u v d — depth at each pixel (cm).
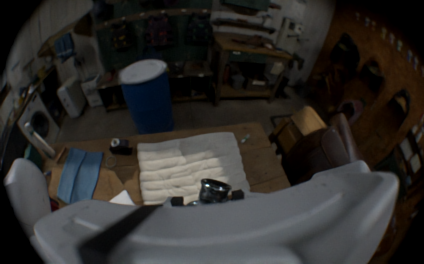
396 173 50.8
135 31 127.3
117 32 109.6
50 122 100.5
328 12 133.4
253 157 54.9
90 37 104.3
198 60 185.9
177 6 119.4
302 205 5.1
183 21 137.1
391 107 79.3
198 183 44.5
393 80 65.4
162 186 40.6
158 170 44.5
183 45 162.9
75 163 38.0
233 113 189.7
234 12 140.6
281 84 208.5
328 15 138.6
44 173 26.3
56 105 128.4
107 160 44.2
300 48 197.2
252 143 59.6
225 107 195.9
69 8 49.6
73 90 124.2
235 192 11.5
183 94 192.7
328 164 42.7
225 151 53.9
